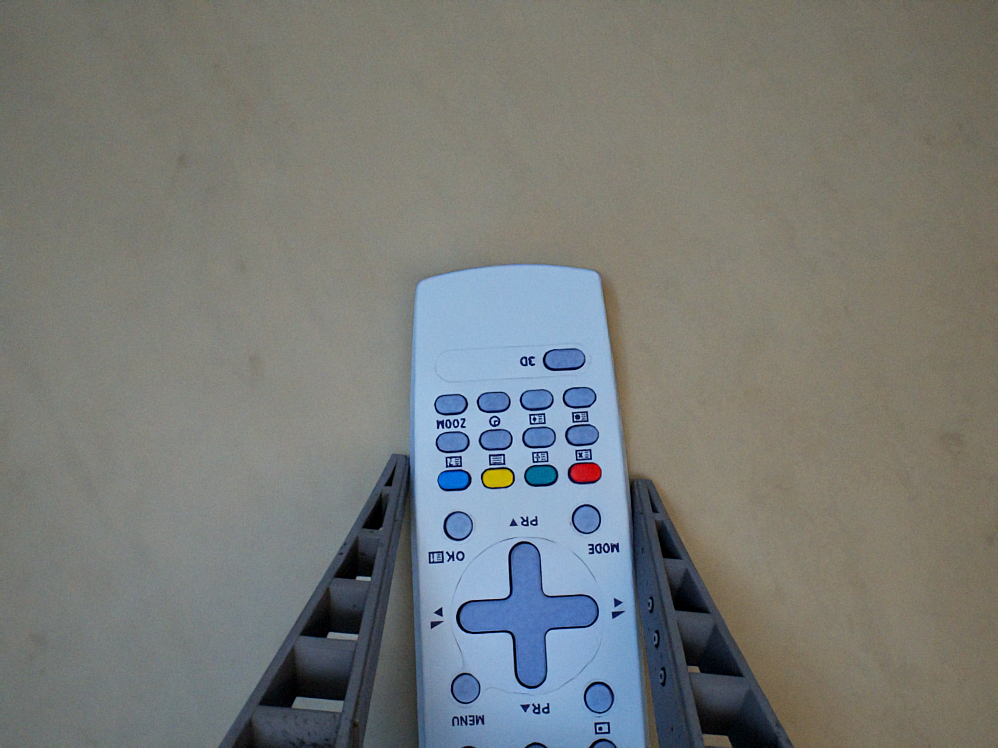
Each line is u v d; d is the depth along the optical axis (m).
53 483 0.215
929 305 0.220
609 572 0.189
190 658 0.208
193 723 0.206
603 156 0.227
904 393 0.217
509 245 0.224
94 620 0.210
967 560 0.210
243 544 0.212
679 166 0.227
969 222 0.224
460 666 0.186
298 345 0.220
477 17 0.234
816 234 0.224
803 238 0.223
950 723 0.204
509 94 0.230
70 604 0.210
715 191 0.226
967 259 0.222
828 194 0.225
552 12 0.234
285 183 0.227
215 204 0.226
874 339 0.219
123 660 0.208
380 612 0.159
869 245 0.223
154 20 0.235
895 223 0.224
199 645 0.209
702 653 0.170
